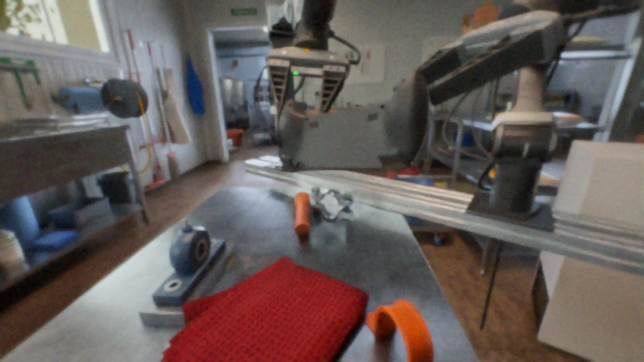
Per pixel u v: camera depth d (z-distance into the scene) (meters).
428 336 0.233
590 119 4.543
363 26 3.739
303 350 0.243
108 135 1.882
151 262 0.424
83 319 0.316
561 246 0.414
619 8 0.219
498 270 1.623
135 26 2.903
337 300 0.304
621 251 0.371
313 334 0.260
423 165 3.737
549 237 0.420
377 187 0.628
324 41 0.407
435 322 0.301
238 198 0.688
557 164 3.949
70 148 1.616
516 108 0.477
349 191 0.661
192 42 3.974
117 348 0.278
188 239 0.334
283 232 0.509
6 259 1.423
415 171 2.309
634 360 0.966
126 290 0.363
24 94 1.853
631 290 0.918
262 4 3.747
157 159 3.096
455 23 3.645
